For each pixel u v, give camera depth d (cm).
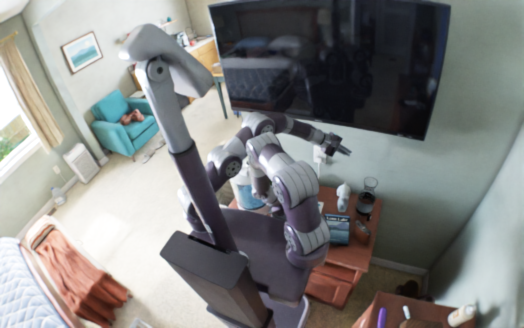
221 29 96.3
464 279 90.4
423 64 68.8
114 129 281.7
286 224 65.3
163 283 185.5
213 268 51.7
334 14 73.1
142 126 314.0
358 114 93.8
